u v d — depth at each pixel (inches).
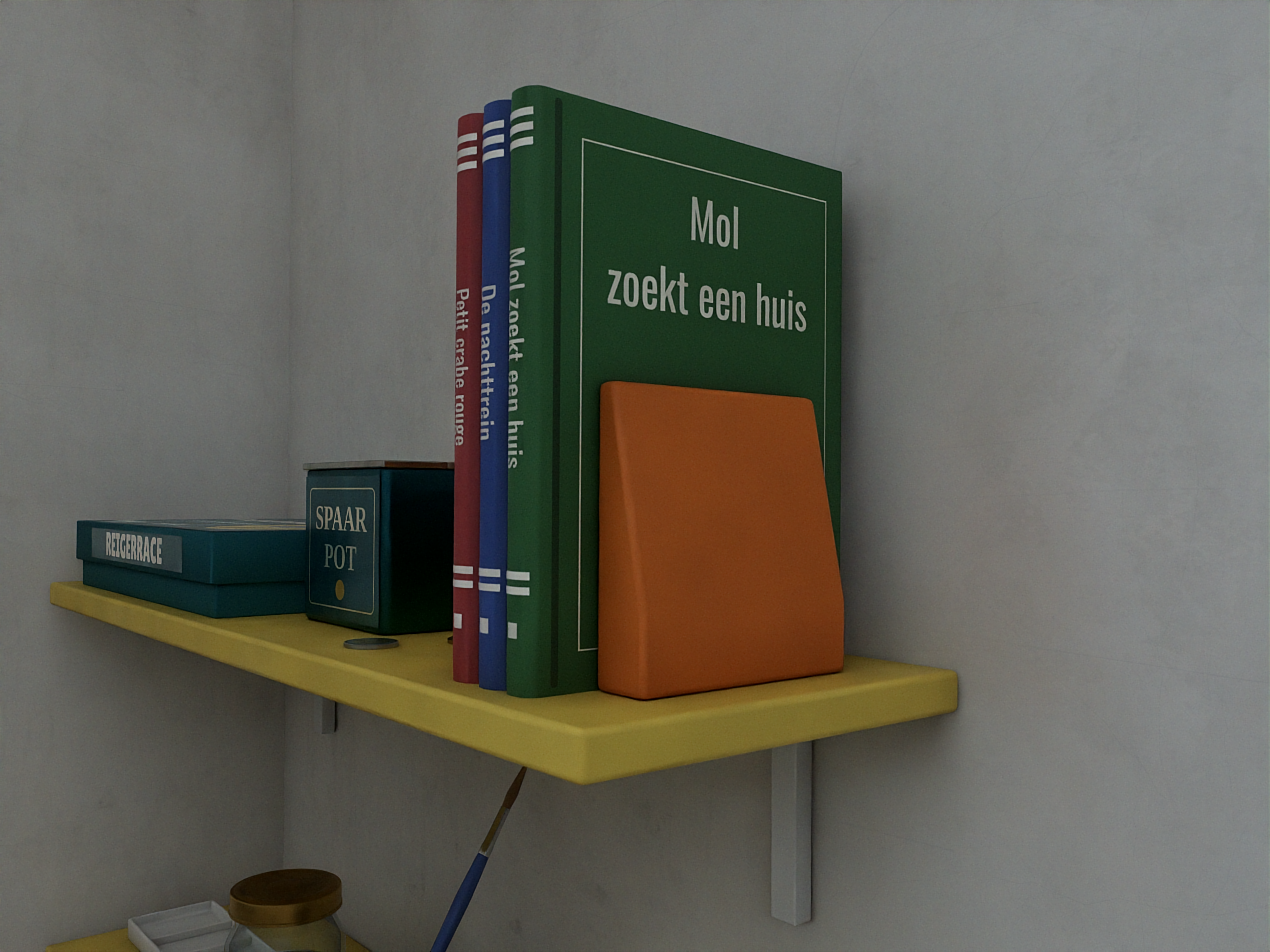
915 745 19.36
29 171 35.45
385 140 35.10
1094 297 16.94
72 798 36.17
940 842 18.94
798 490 18.03
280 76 40.66
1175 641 15.94
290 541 26.26
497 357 16.36
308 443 39.37
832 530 18.38
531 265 15.78
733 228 18.19
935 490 19.10
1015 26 18.03
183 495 38.43
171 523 31.49
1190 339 15.83
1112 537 16.67
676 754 14.57
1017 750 17.84
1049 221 17.53
